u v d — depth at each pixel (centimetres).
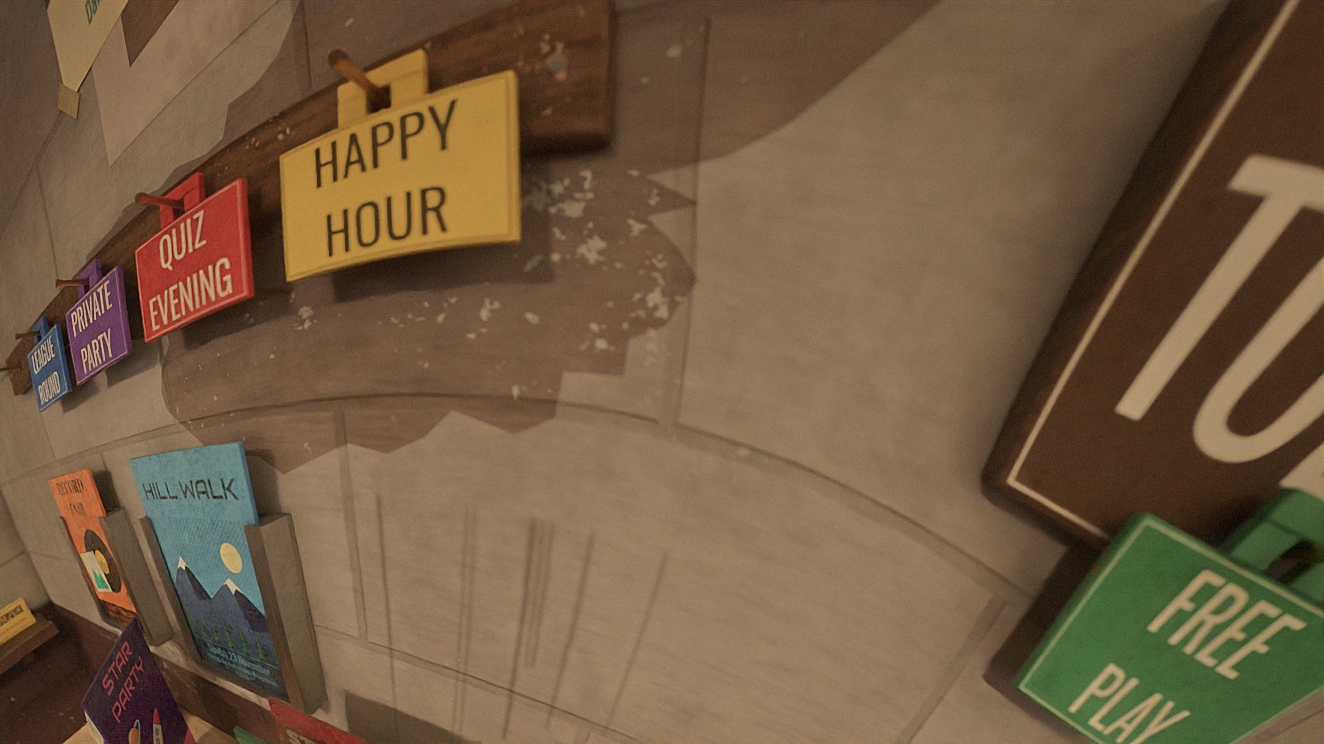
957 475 6.3
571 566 23.1
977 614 8.3
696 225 7.0
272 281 18.1
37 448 49.4
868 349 6.2
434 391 19.9
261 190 11.8
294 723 36.7
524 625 27.8
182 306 18.6
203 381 26.8
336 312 18.6
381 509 27.8
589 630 25.1
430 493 25.0
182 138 9.6
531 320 14.5
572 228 9.8
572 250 10.8
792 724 19.7
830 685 16.8
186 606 46.7
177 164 11.4
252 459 30.5
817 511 12.6
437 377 19.2
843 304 5.7
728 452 13.8
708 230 6.9
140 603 53.9
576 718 30.2
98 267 18.1
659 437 15.5
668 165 5.4
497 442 20.4
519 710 33.0
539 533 22.9
